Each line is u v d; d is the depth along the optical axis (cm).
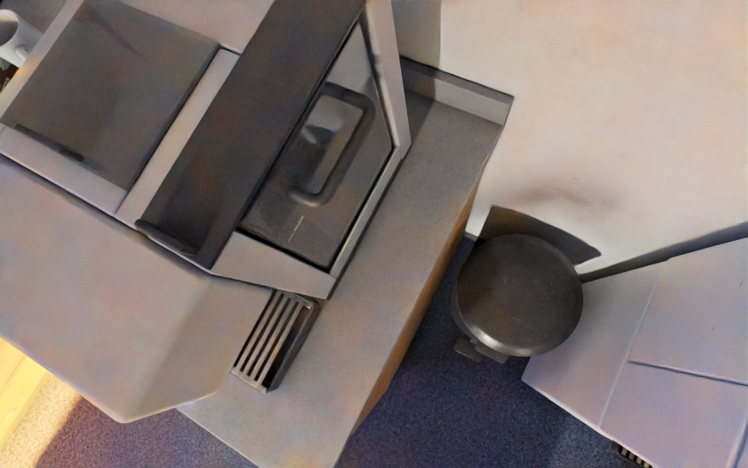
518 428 134.5
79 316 29.2
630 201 69.3
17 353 143.3
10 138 33.9
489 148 62.6
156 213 29.5
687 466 47.7
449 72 60.1
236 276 31.8
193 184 29.6
